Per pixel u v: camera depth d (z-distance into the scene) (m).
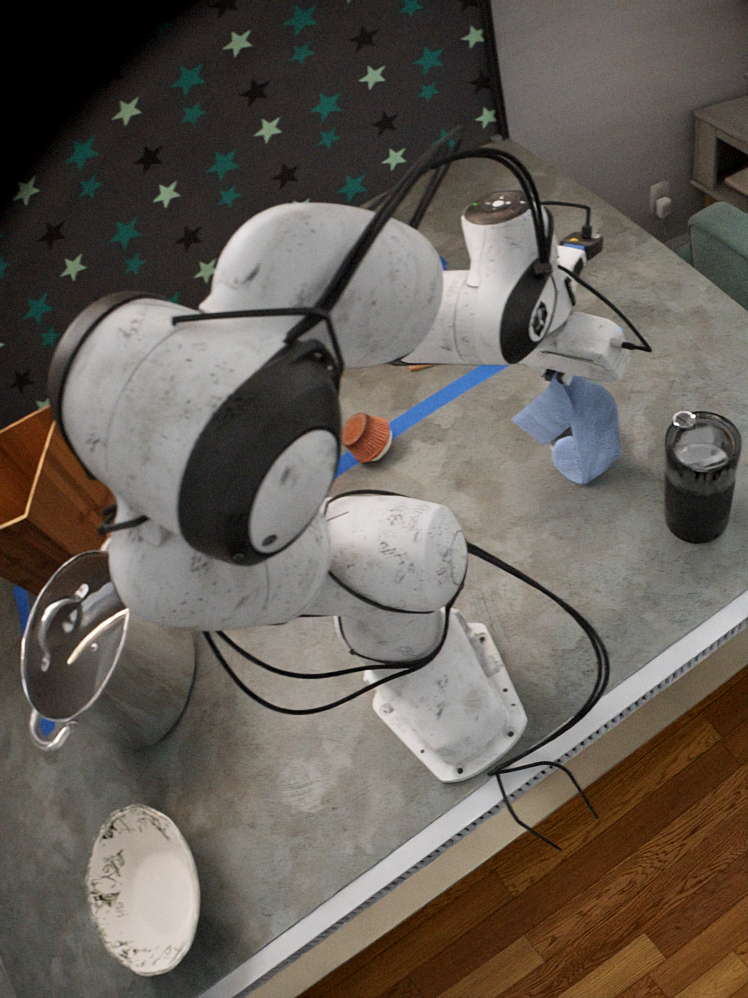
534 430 0.966
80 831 0.852
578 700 0.946
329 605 0.613
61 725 0.908
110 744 0.865
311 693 0.941
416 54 1.050
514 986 1.608
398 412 1.099
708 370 1.129
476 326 0.611
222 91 0.831
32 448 0.821
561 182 1.316
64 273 0.871
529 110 1.456
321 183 1.190
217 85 0.811
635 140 1.755
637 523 1.032
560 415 0.932
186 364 0.274
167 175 0.898
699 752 1.809
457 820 0.894
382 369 1.132
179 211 0.988
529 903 1.678
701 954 1.645
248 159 1.011
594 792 1.772
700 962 1.638
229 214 1.087
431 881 1.471
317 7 0.803
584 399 0.940
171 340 0.276
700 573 1.008
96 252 0.901
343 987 1.583
